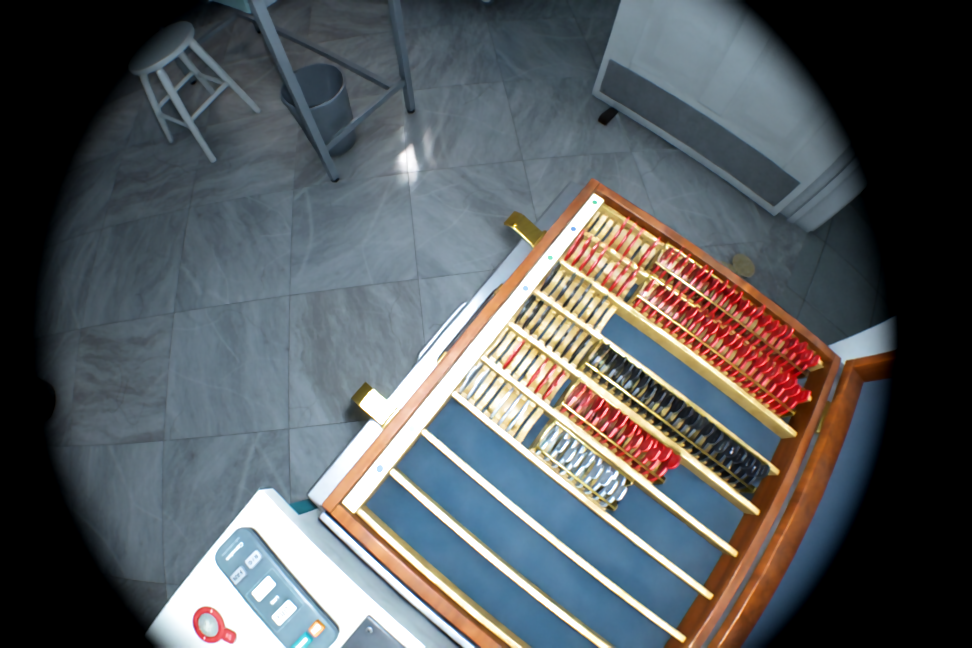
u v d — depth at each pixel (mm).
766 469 322
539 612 338
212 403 1192
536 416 382
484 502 370
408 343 1245
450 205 1402
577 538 358
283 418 1177
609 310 414
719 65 1109
